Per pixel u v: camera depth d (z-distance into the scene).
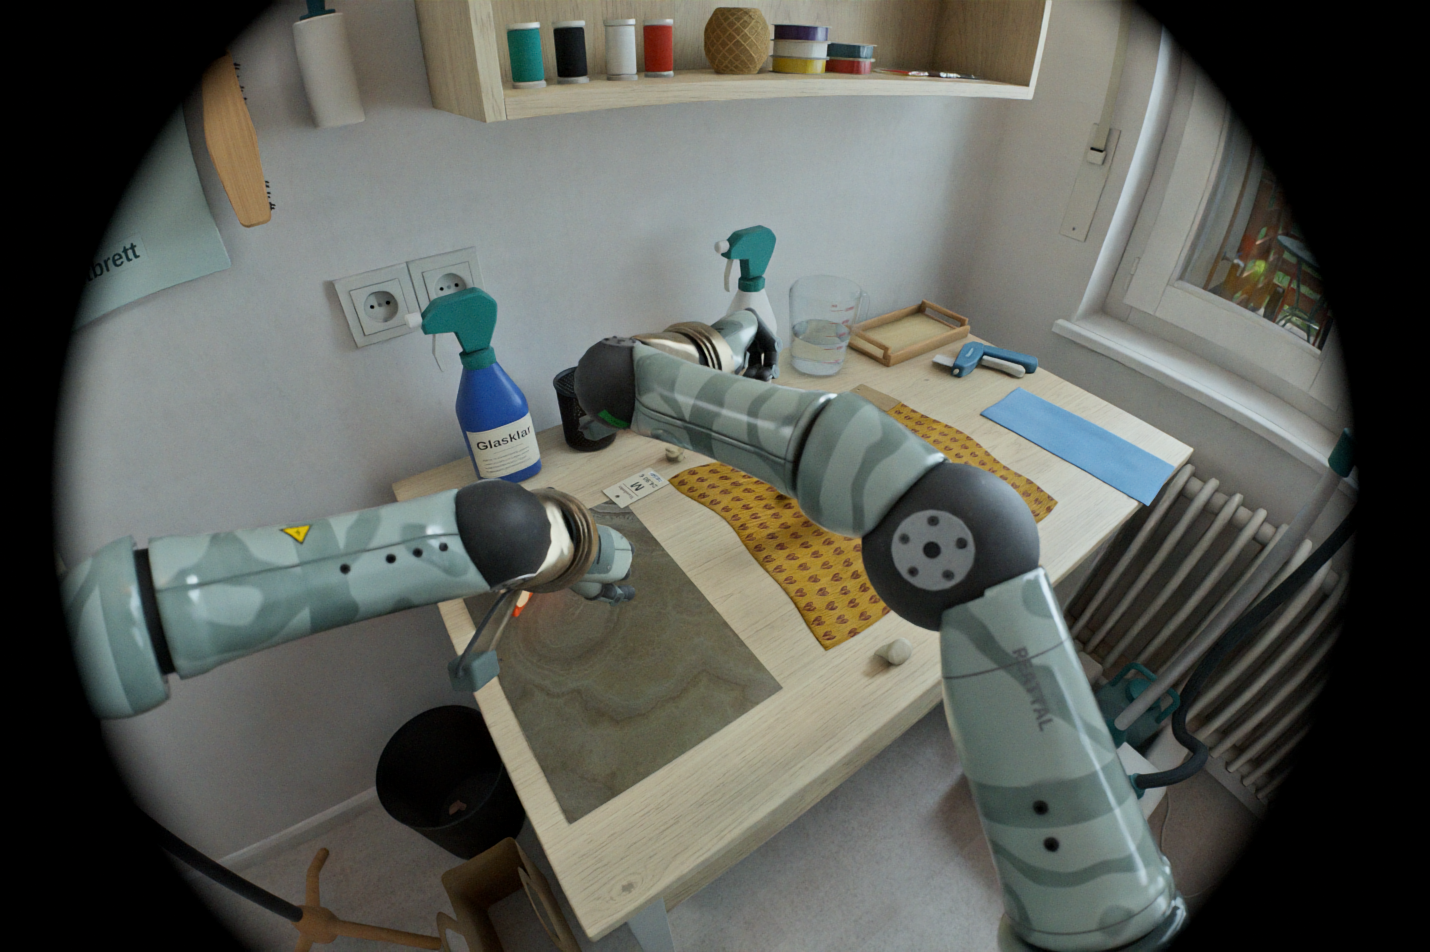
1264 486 0.925
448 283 0.675
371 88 0.515
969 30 0.807
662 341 0.354
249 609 0.188
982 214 1.215
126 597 0.156
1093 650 1.257
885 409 0.905
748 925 0.997
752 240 0.786
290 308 0.588
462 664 0.297
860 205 0.994
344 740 0.997
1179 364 1.022
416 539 0.234
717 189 0.816
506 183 0.650
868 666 0.559
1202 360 1.042
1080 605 1.372
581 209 0.721
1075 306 1.124
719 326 0.430
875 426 0.241
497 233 0.678
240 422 0.618
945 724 1.305
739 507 0.731
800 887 1.048
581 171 0.692
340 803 1.085
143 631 0.158
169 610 0.167
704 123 0.745
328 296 0.605
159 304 0.503
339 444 0.707
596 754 0.489
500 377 0.679
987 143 1.091
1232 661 1.027
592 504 0.735
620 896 0.405
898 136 0.950
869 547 0.235
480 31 0.393
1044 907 0.182
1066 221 1.062
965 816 1.142
